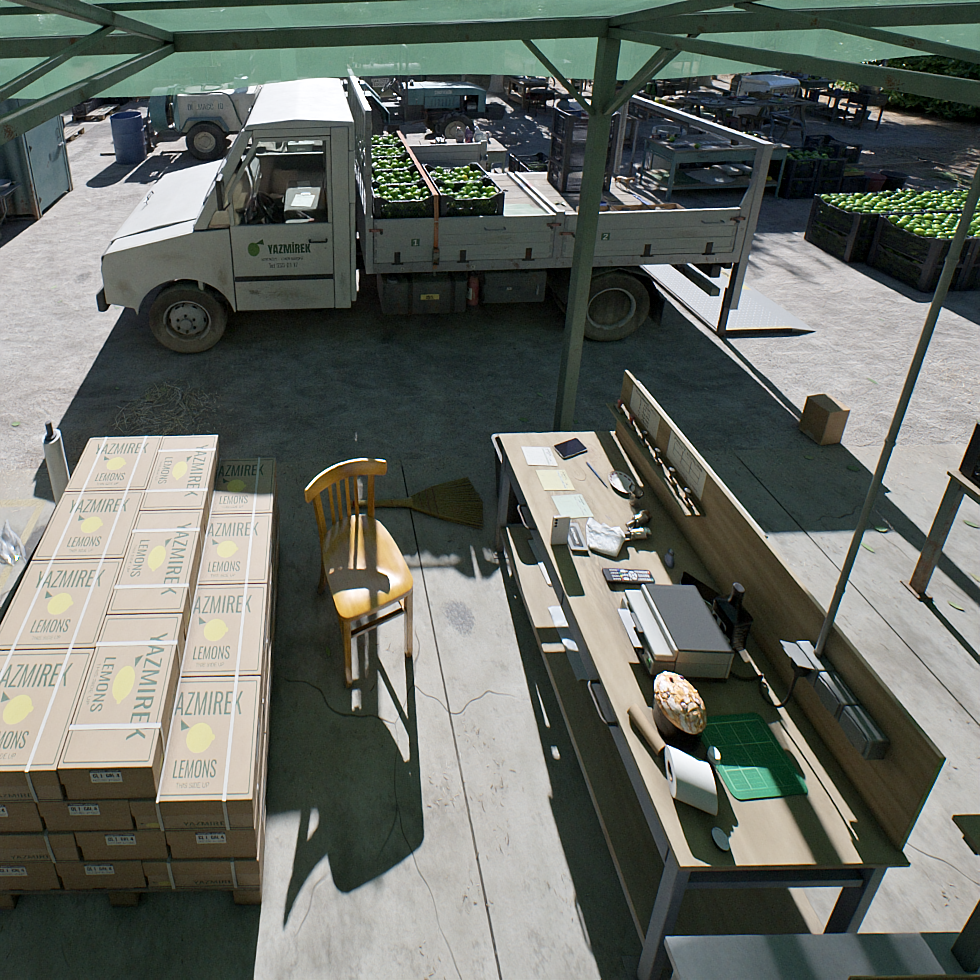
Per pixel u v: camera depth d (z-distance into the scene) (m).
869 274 5.371
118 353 4.616
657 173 7.592
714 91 13.421
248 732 1.788
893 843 1.429
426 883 1.859
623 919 1.774
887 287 5.140
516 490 2.592
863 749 1.447
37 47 2.628
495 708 2.295
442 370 4.272
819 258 5.694
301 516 3.150
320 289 4.385
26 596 2.065
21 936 1.784
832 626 1.582
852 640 2.480
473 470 3.402
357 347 4.575
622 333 4.489
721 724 1.671
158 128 9.850
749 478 3.280
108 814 1.667
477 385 4.103
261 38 2.614
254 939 1.762
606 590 2.046
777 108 10.184
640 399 2.499
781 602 1.758
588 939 1.740
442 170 4.792
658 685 1.672
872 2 2.589
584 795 2.044
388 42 2.618
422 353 4.475
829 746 1.605
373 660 2.471
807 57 1.572
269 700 2.166
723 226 4.176
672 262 4.271
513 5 2.087
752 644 1.867
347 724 2.263
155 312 4.442
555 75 2.673
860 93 9.937
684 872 1.451
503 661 2.451
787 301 4.979
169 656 1.863
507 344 4.545
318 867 1.901
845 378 4.037
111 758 1.622
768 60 1.697
